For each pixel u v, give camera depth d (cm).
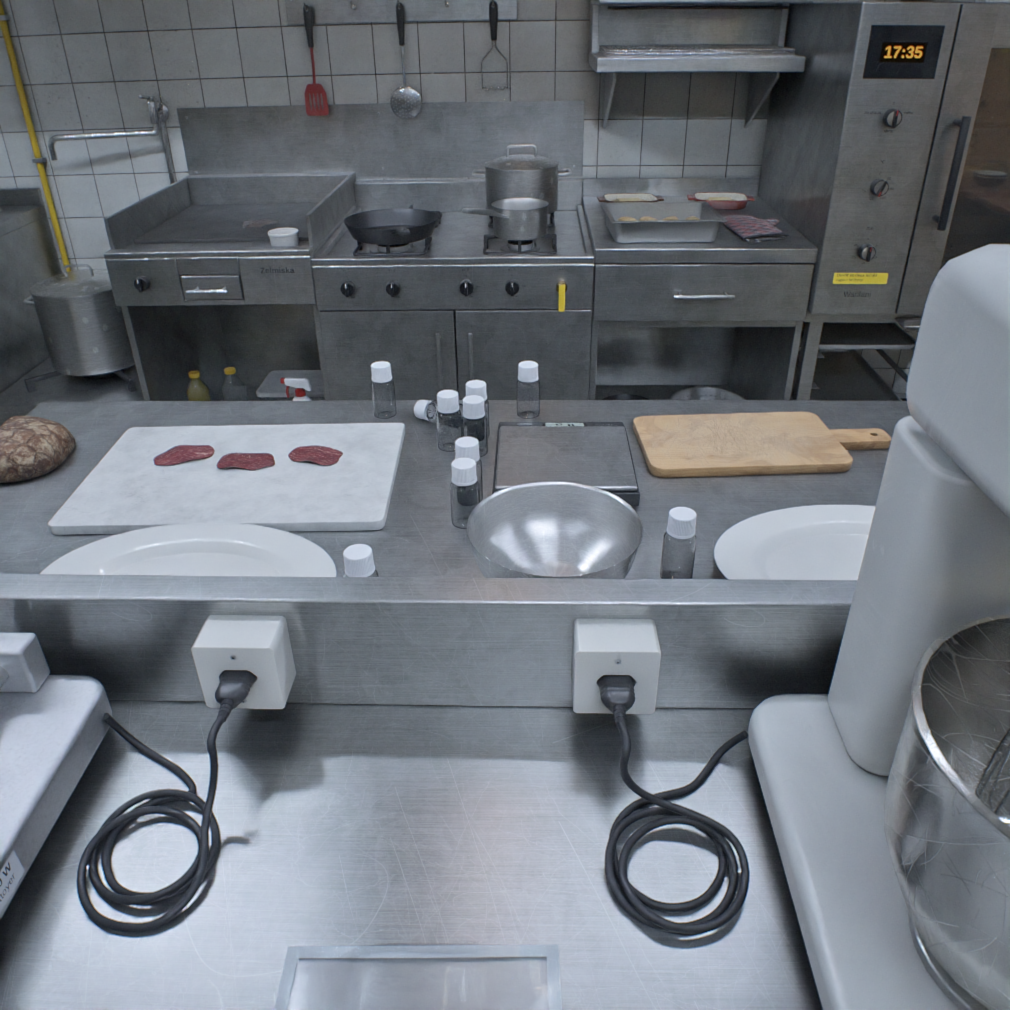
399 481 122.3
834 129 218.8
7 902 62.4
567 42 272.9
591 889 65.8
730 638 77.7
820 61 229.0
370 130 288.6
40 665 77.3
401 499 117.9
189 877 65.8
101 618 78.9
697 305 241.6
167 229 264.7
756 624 76.7
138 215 257.5
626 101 281.5
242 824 71.5
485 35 272.6
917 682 50.1
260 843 69.8
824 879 60.5
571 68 276.8
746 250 232.5
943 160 216.2
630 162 291.5
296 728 81.0
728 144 287.5
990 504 54.7
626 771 68.3
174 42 276.1
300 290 242.4
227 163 295.5
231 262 238.8
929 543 57.3
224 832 70.8
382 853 68.9
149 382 264.7
